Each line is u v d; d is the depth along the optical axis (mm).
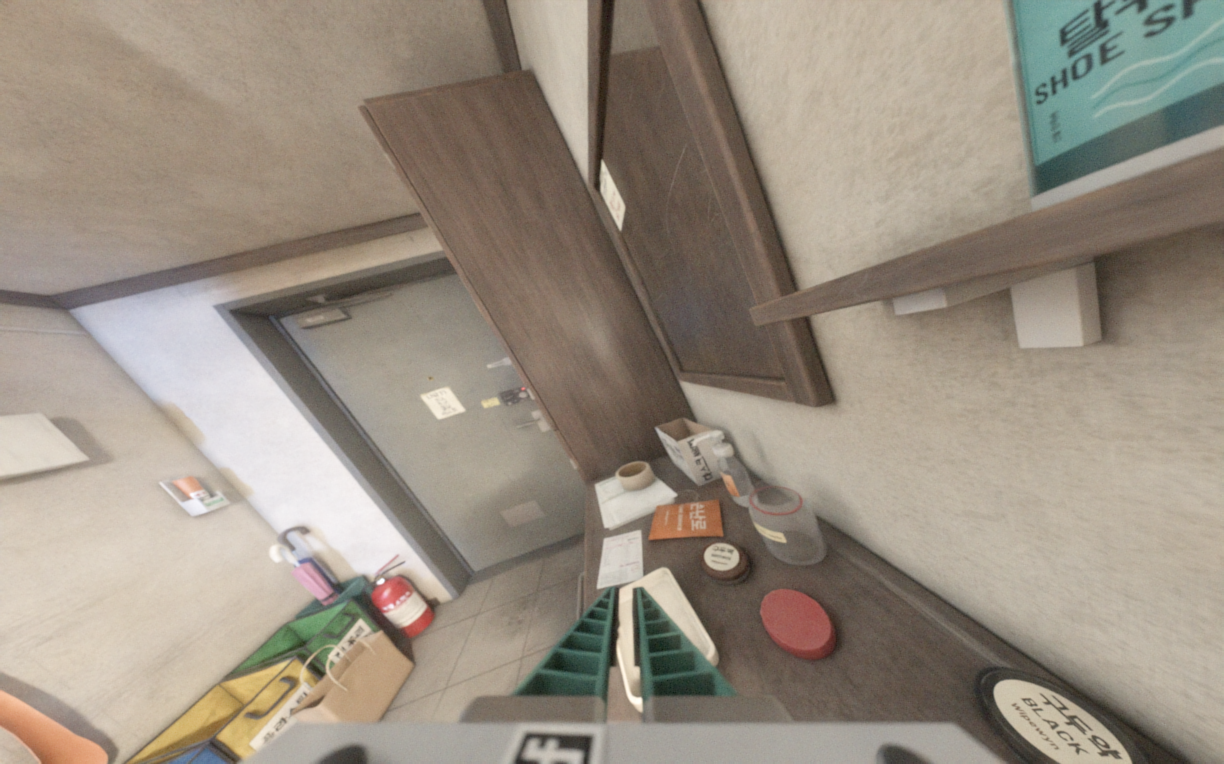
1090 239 61
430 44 618
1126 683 174
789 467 438
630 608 359
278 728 842
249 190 826
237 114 640
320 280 1138
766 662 265
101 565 857
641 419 786
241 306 1112
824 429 316
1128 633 161
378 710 966
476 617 1283
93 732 736
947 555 248
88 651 779
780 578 343
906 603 279
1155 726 171
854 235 189
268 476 1228
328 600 1206
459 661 1091
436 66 661
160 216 825
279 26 527
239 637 1028
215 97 600
